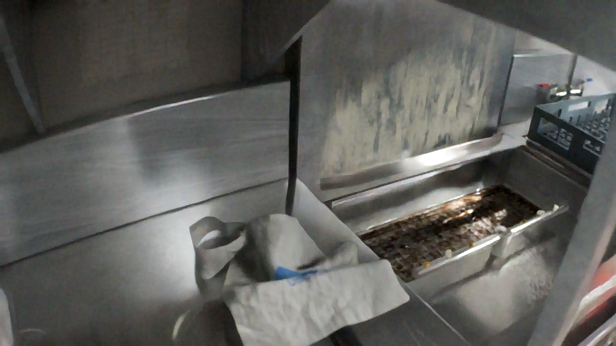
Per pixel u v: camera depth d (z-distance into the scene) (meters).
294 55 0.966
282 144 0.988
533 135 1.357
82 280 0.706
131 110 0.751
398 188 1.255
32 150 0.640
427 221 1.177
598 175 0.478
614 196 0.469
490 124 1.379
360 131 1.097
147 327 0.658
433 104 1.195
